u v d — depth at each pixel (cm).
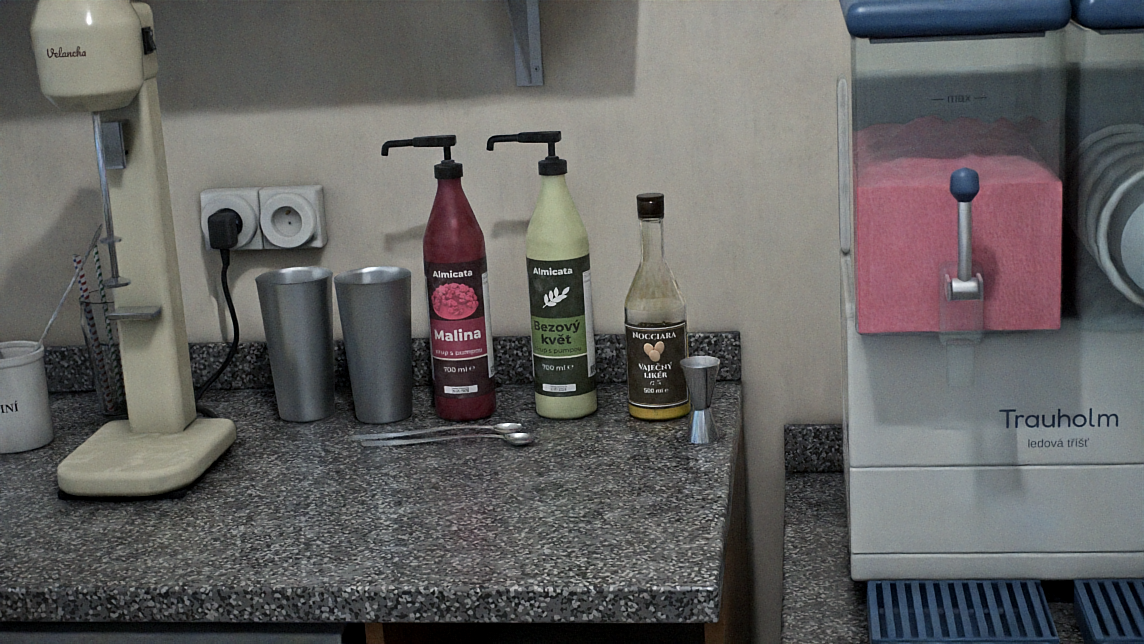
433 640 188.3
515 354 217.5
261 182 217.3
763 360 215.2
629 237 213.3
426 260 201.4
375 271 208.7
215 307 222.3
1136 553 171.2
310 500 181.4
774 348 214.7
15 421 201.4
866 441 171.6
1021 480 170.7
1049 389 168.0
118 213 189.5
